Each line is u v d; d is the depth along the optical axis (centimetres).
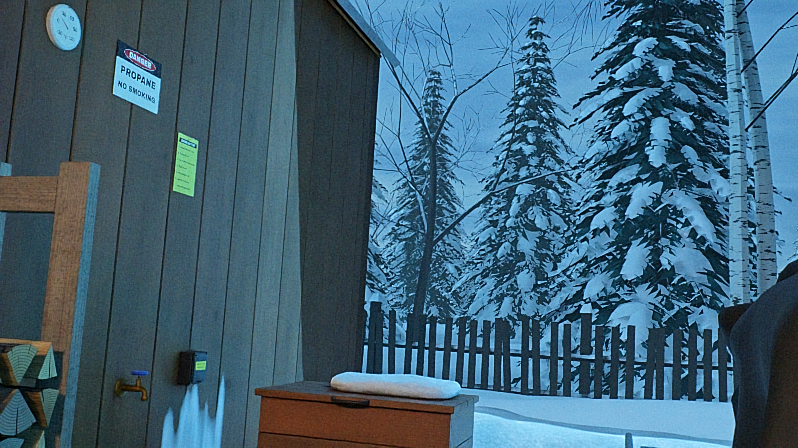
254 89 347.5
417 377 284.6
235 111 331.2
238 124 334.0
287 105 381.3
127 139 261.1
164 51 279.8
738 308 159.6
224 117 322.3
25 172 216.7
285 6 376.4
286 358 387.1
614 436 355.4
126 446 263.8
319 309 427.5
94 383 247.0
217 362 321.5
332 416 266.9
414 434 258.3
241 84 335.7
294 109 389.4
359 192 486.5
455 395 283.4
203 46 305.2
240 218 337.7
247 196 343.5
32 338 220.8
